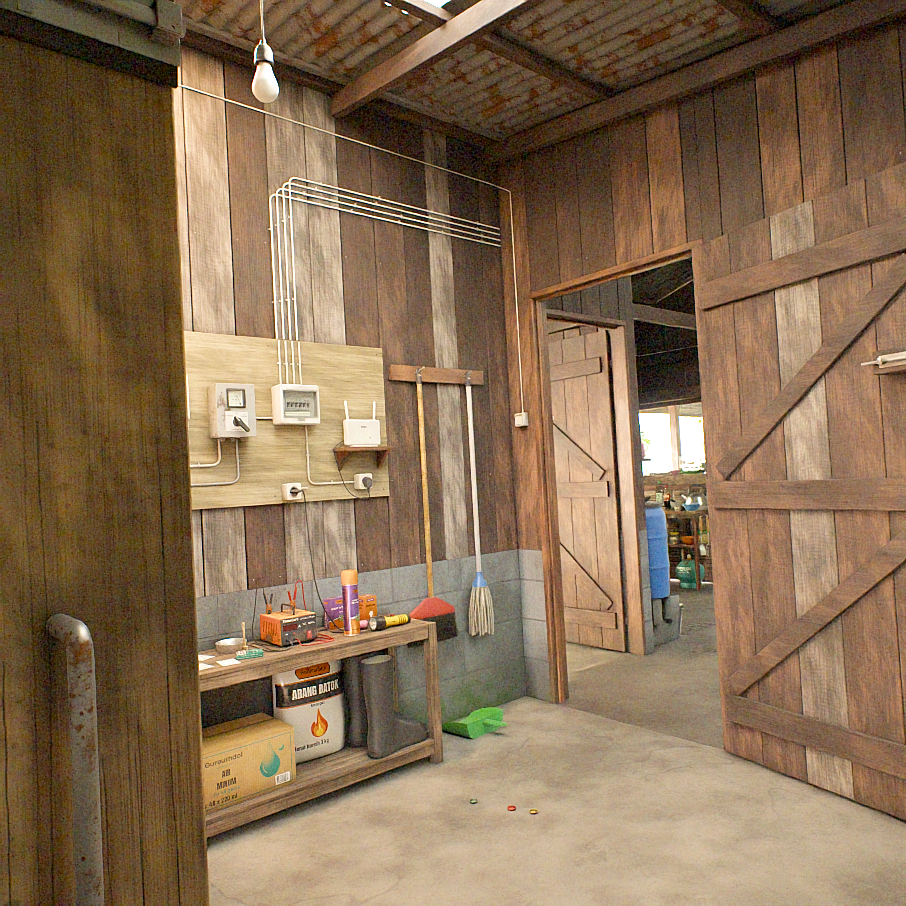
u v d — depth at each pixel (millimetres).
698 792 2515
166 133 431
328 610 2893
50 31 389
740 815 2335
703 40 2751
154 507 414
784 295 2526
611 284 4378
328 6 2549
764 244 2591
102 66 409
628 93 3045
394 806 2536
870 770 2311
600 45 2813
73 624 351
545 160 3527
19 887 360
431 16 2513
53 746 374
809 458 2463
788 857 2074
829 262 2353
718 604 2833
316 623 2958
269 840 2341
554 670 3567
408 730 2836
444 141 3567
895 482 2190
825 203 2379
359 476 3061
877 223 2230
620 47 2794
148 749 404
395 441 3268
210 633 2673
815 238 2421
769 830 2231
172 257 429
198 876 419
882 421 2242
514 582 3702
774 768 2630
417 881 2055
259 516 2824
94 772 343
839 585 2363
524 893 1968
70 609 383
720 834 2223
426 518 3275
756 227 2618
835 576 2394
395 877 2082
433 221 3491
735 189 2786
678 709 3380
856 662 2340
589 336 4587
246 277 2846
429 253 3468
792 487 2502
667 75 2901
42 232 384
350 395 3108
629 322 4473
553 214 3496
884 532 2245
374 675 2718
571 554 4737
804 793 2464
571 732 3159
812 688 2483
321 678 2784
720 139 2828
